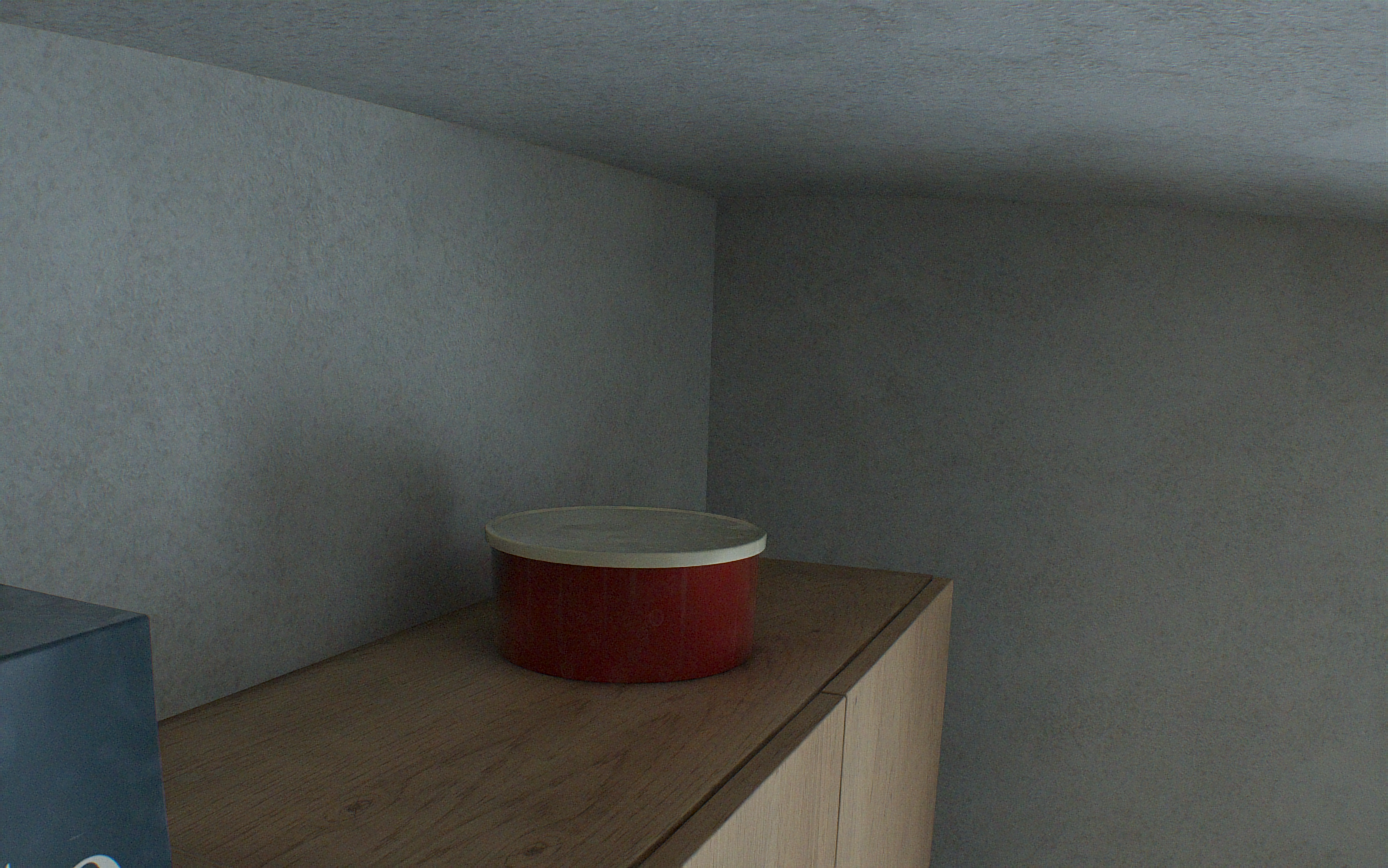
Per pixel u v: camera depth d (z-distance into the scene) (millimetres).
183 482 661
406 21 561
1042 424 1319
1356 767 1229
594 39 606
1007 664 1358
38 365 551
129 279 606
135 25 534
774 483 1431
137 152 599
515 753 643
